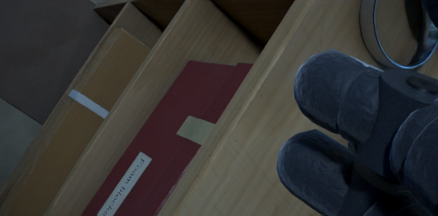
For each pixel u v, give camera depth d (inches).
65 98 34.48
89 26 46.08
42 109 45.06
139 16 36.19
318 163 4.10
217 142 13.80
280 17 22.84
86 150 24.24
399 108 3.19
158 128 23.45
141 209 19.71
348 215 3.93
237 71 20.81
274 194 14.75
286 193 14.95
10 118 43.76
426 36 16.57
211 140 14.10
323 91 3.55
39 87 44.66
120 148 24.70
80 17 45.56
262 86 14.04
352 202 3.90
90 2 45.79
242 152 14.03
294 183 4.22
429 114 3.04
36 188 32.09
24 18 43.16
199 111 21.42
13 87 43.54
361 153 3.52
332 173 4.03
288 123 14.63
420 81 3.39
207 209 13.76
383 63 15.80
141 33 36.44
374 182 3.79
